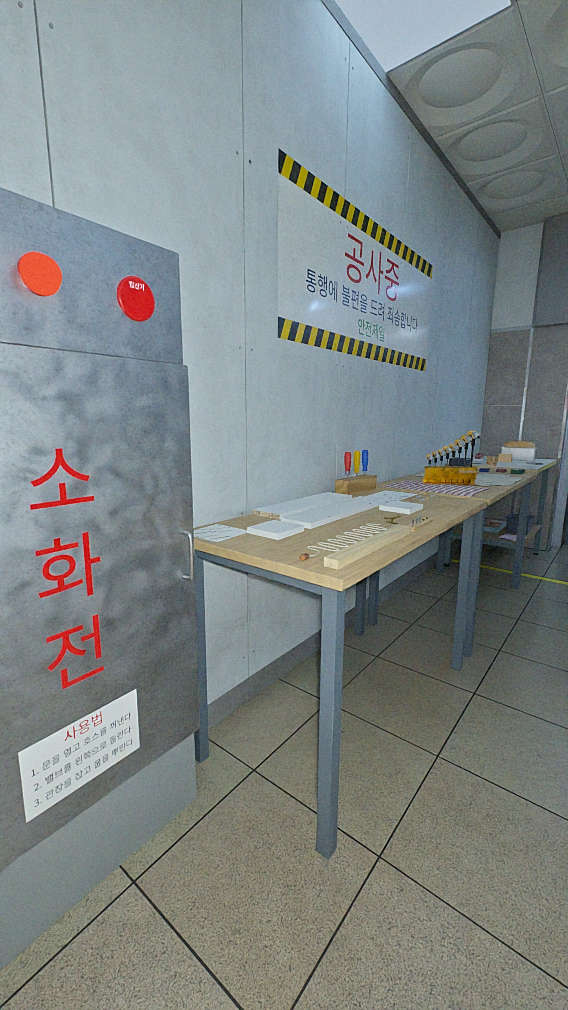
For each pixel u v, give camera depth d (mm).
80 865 1021
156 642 1077
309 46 1564
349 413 2098
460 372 3298
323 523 1423
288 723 1623
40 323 800
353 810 1267
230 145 1343
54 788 915
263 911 1010
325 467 1991
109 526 938
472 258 3184
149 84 1120
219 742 1527
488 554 3663
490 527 3504
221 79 1289
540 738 1557
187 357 1314
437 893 1050
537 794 1327
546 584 3003
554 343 3510
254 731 1581
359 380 2133
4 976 897
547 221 3364
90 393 870
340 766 1425
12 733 835
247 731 1581
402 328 2430
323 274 1795
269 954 931
